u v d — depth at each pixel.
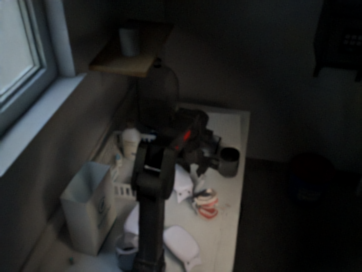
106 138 1.462
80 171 1.056
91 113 1.322
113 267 1.076
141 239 0.898
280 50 2.174
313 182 2.293
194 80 2.410
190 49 2.282
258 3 2.037
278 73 2.265
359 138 2.432
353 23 1.746
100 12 1.275
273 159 2.679
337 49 1.835
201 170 1.130
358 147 2.475
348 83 2.216
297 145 2.563
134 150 1.393
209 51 2.266
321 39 1.861
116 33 1.433
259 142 2.611
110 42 1.369
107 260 1.093
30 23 1.004
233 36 2.178
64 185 1.190
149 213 0.849
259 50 2.199
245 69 2.292
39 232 1.073
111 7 1.366
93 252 1.087
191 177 1.370
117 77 1.534
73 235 1.060
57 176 1.134
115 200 1.274
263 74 2.288
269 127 2.517
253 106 2.442
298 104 2.367
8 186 0.892
